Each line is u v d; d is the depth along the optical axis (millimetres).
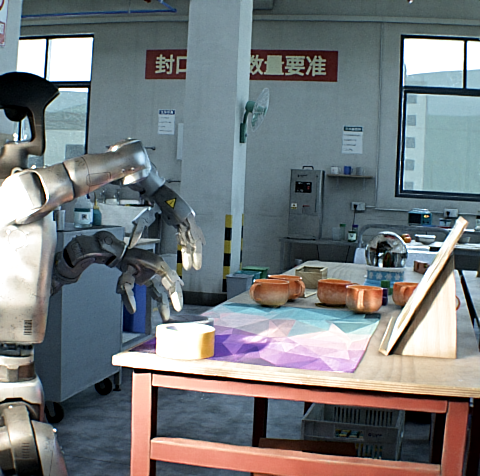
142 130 9792
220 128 7662
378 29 9079
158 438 1595
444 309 1662
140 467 1590
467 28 8841
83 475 3081
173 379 1564
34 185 1314
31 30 10084
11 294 1381
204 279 7769
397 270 2775
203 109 7692
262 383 1523
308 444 2185
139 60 9760
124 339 4681
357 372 1507
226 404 4273
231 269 7824
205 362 1542
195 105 7708
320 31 9235
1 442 1339
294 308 2290
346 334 1901
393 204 9142
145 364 1544
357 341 1816
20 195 1305
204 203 7733
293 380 1479
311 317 2142
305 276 2782
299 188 8982
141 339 4736
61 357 3652
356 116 9190
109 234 1612
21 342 1424
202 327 1628
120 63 9819
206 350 1571
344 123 9226
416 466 1476
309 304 2394
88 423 3784
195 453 1561
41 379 3677
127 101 9820
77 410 3992
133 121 9814
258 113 7686
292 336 1852
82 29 9917
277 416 4082
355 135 9202
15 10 3473
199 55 7676
